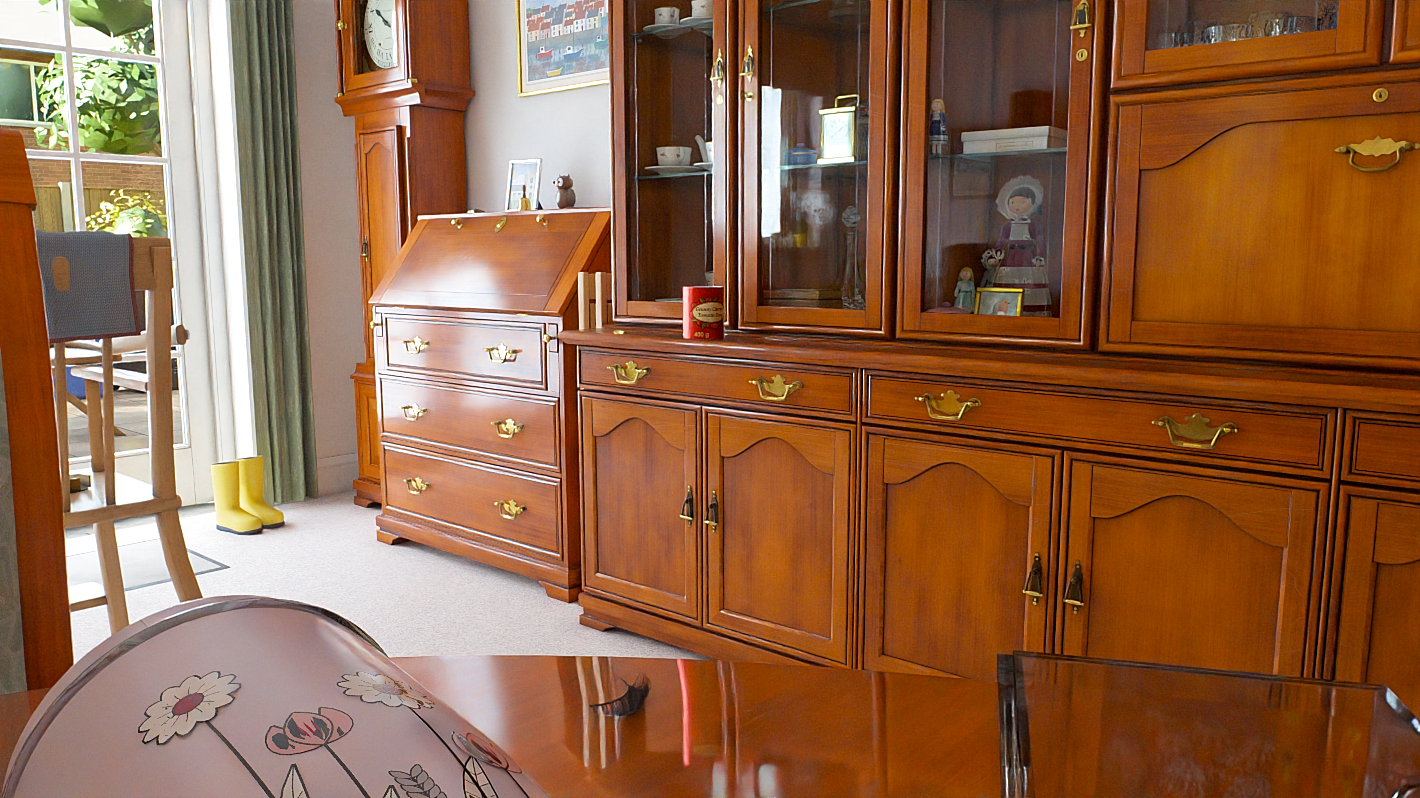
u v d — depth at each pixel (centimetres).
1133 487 166.1
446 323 301.0
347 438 406.5
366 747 17.6
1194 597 162.2
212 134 370.4
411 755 17.6
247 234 360.4
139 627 22.6
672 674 41.7
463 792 16.9
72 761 19.4
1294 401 147.5
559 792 32.5
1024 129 195.6
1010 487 180.1
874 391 196.0
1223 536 158.4
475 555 301.7
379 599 279.8
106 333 141.8
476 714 38.0
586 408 249.5
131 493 157.1
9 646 53.5
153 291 147.5
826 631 210.4
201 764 17.6
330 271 394.7
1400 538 142.5
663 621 240.9
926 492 191.8
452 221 316.7
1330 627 149.2
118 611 183.6
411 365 315.0
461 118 357.4
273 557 318.5
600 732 36.6
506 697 39.5
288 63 365.1
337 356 400.1
